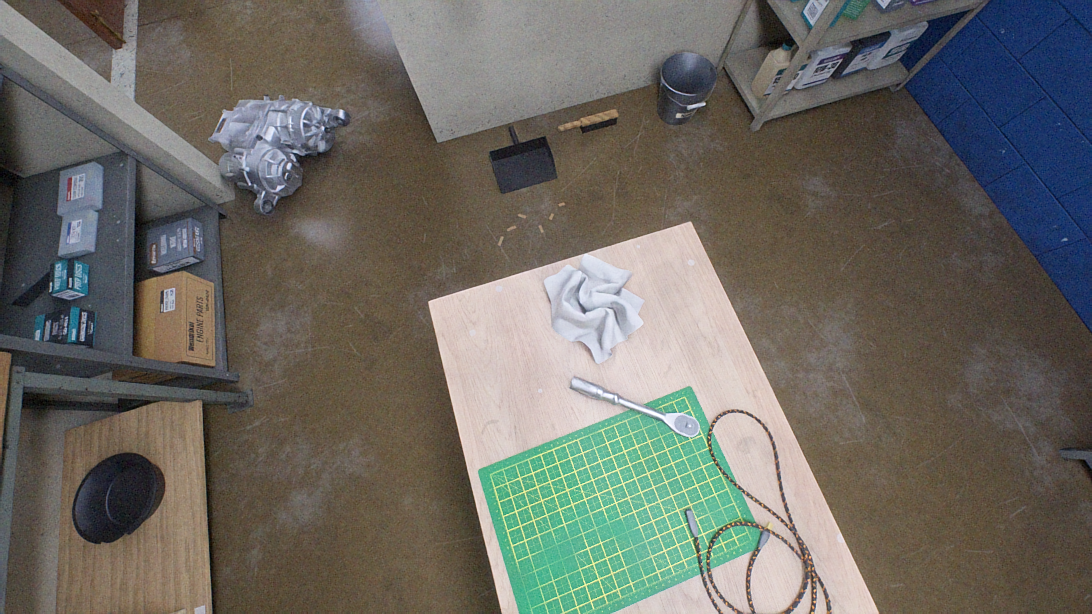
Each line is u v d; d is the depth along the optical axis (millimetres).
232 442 1676
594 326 806
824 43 1647
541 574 689
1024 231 1867
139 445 1432
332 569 1524
